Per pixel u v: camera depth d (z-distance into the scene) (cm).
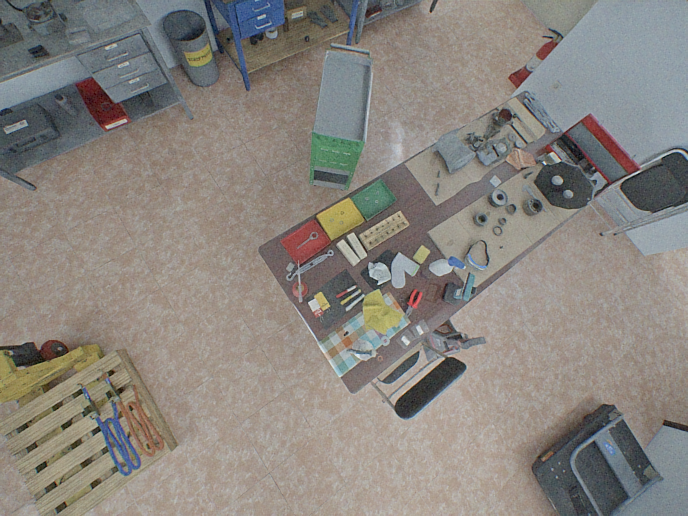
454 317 244.8
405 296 165.9
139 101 229.7
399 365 187.9
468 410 228.0
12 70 153.1
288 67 283.2
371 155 271.8
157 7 219.9
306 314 156.0
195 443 198.0
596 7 220.2
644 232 275.6
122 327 209.0
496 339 245.2
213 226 235.7
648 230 271.9
